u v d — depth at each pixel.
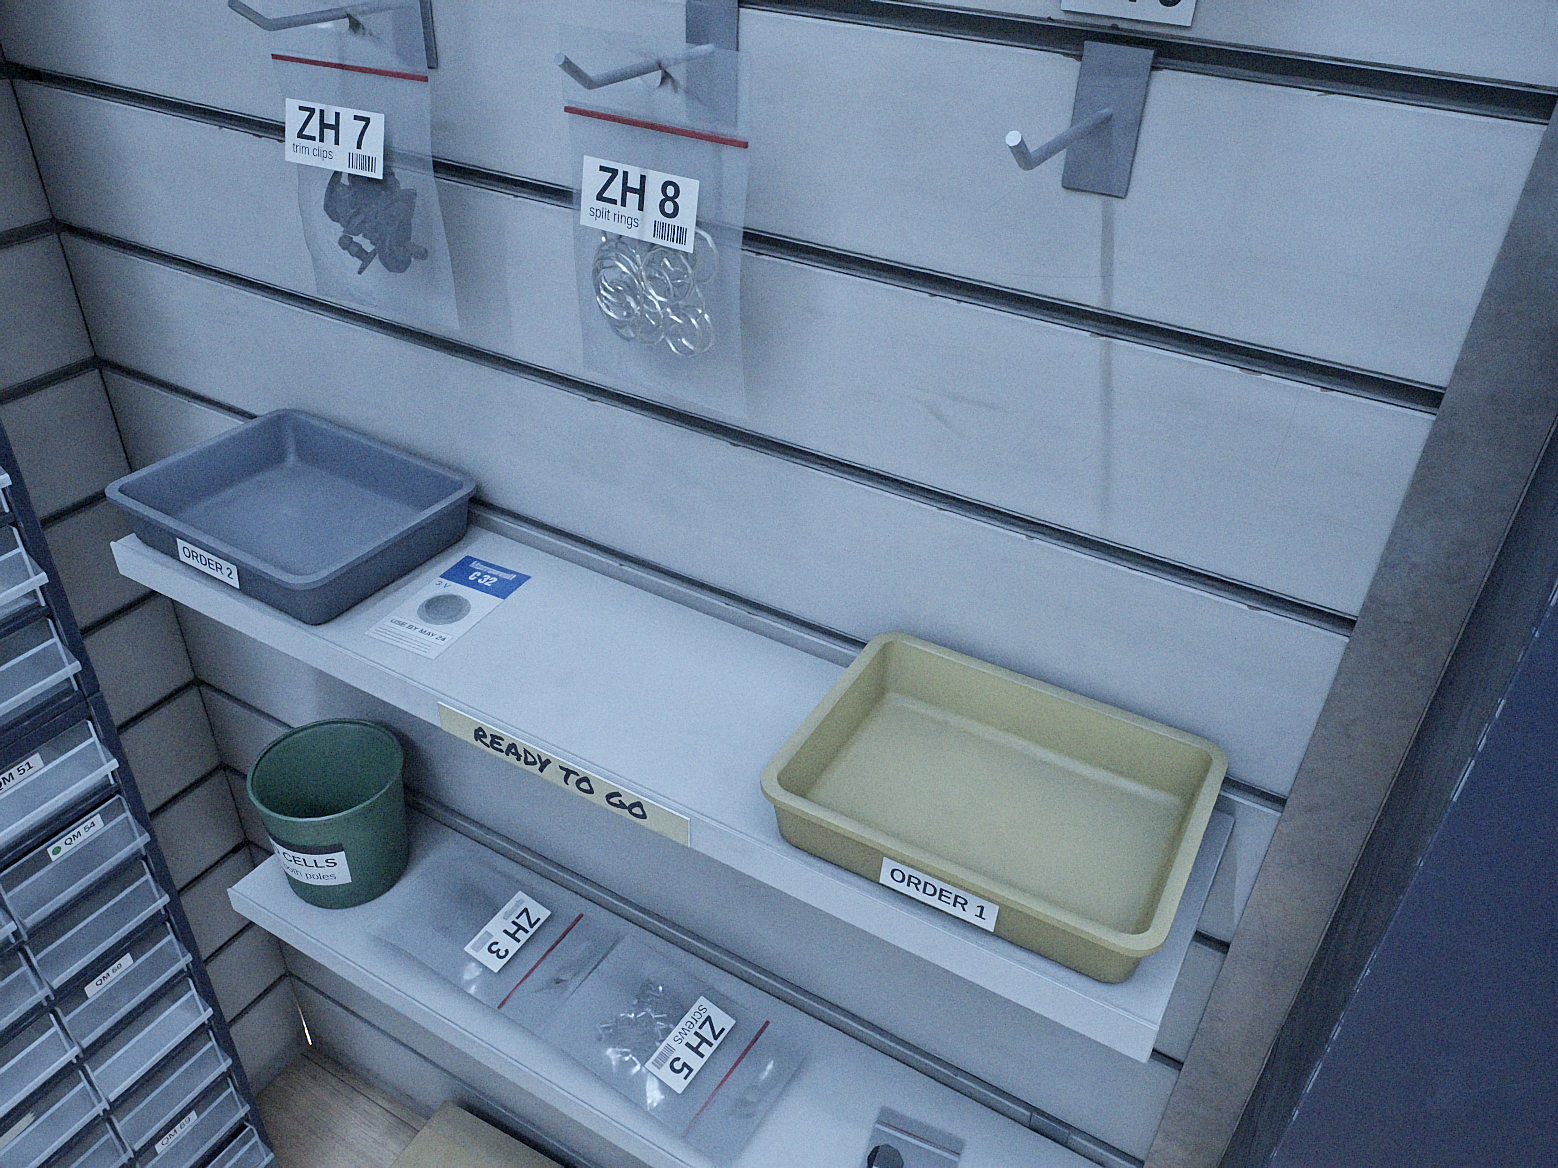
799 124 0.495
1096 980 0.469
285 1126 1.254
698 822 0.534
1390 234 0.404
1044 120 0.444
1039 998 0.476
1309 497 0.462
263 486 0.747
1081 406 0.492
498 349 0.648
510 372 0.654
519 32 0.542
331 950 0.825
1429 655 0.466
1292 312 0.432
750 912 0.783
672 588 0.670
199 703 1.045
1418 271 0.405
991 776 0.558
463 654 0.622
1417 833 0.388
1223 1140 0.658
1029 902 0.454
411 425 0.717
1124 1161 0.715
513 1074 0.767
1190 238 0.438
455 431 0.700
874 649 0.580
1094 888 0.504
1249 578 0.491
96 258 0.801
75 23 0.696
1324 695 0.499
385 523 0.718
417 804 0.941
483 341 0.651
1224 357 0.463
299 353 0.739
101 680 0.951
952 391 0.519
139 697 0.988
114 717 0.973
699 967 0.826
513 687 0.602
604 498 0.663
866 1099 0.749
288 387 0.762
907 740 0.576
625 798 0.552
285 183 0.671
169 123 0.696
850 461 0.567
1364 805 0.512
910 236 0.494
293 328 0.730
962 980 0.708
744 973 0.822
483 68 0.562
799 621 0.647
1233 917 0.581
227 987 1.189
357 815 0.805
